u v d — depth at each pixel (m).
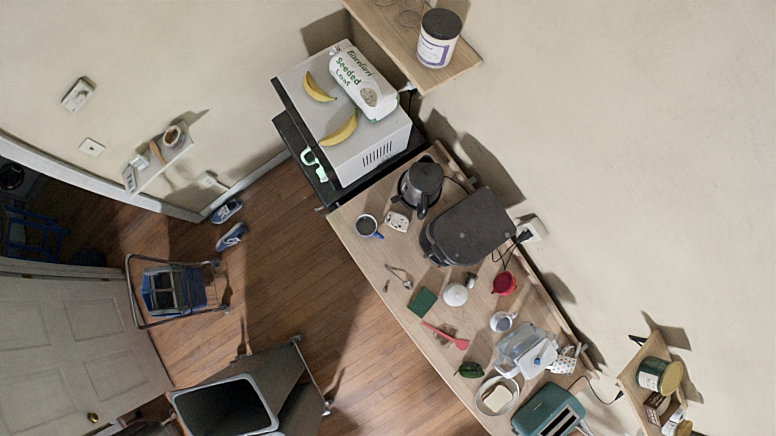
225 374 1.133
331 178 1.005
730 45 0.205
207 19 0.784
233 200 1.923
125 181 1.002
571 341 1.113
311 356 1.811
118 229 1.814
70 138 0.642
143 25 0.608
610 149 0.530
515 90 0.688
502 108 0.779
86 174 0.806
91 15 0.424
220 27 0.854
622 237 0.624
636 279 0.638
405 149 1.257
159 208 1.415
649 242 0.544
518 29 0.552
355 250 1.138
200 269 1.666
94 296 1.274
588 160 0.606
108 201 1.845
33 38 0.283
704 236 0.392
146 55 0.706
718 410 0.423
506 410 1.033
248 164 1.805
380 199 1.186
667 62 0.317
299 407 1.272
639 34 0.333
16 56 0.254
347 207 1.168
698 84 0.286
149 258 1.112
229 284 1.852
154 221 1.871
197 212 1.815
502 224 0.892
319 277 1.926
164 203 1.423
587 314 0.969
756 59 0.176
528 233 0.958
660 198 0.465
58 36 0.365
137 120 0.884
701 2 0.209
